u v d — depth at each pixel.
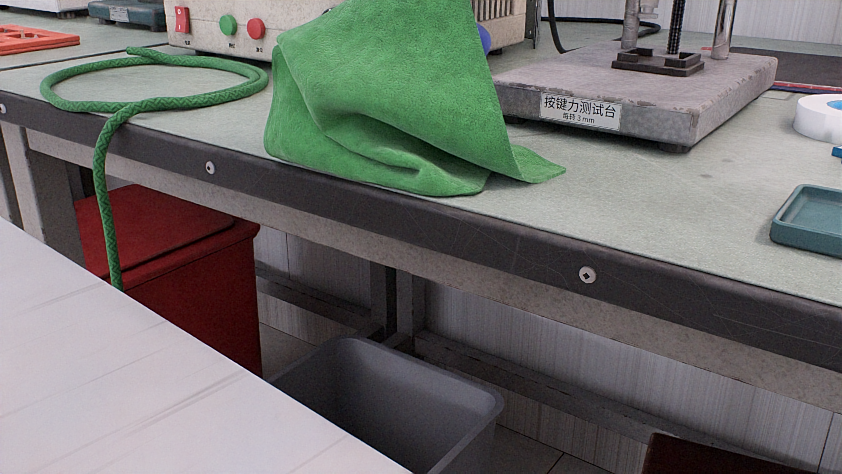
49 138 0.702
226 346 1.212
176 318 1.110
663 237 0.369
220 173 0.512
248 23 0.720
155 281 1.061
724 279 0.332
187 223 1.178
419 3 0.423
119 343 0.239
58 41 0.858
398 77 0.420
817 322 0.310
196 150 0.520
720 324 0.335
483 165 0.432
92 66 0.732
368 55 0.426
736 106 0.552
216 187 0.576
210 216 1.205
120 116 0.562
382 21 0.428
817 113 0.525
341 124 0.443
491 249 0.397
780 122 0.572
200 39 0.778
